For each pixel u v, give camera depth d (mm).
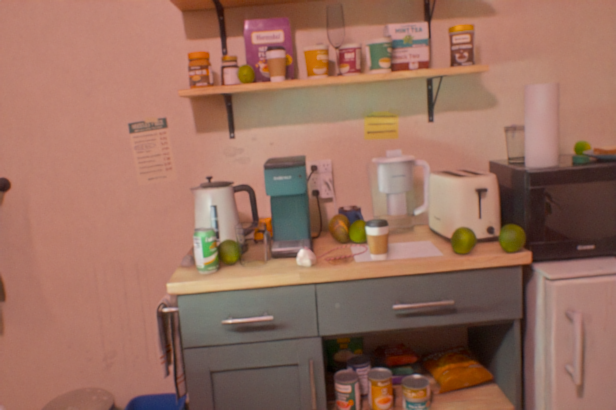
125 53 1936
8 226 2016
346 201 2038
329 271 1534
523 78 1988
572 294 1507
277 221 1782
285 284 1536
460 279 1565
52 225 2020
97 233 2030
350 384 1654
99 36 1925
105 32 1923
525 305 1682
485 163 2031
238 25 1932
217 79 1958
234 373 1596
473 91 1990
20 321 2072
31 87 1944
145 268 2055
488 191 1654
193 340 1569
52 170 1990
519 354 1624
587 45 1977
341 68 1881
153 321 2087
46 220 2017
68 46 1927
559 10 1956
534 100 1617
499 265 1545
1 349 2086
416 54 1871
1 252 2030
